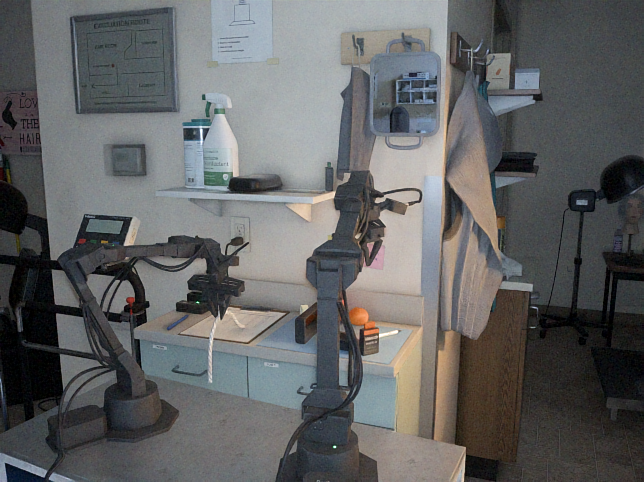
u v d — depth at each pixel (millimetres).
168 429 1377
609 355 3332
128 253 1337
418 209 1741
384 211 1779
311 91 1793
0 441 1319
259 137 1882
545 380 3429
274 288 1940
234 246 1981
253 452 1288
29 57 3494
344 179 1806
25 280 3083
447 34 1634
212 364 1707
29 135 3570
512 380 2331
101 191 2147
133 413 1356
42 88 2162
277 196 1653
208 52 1893
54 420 1310
